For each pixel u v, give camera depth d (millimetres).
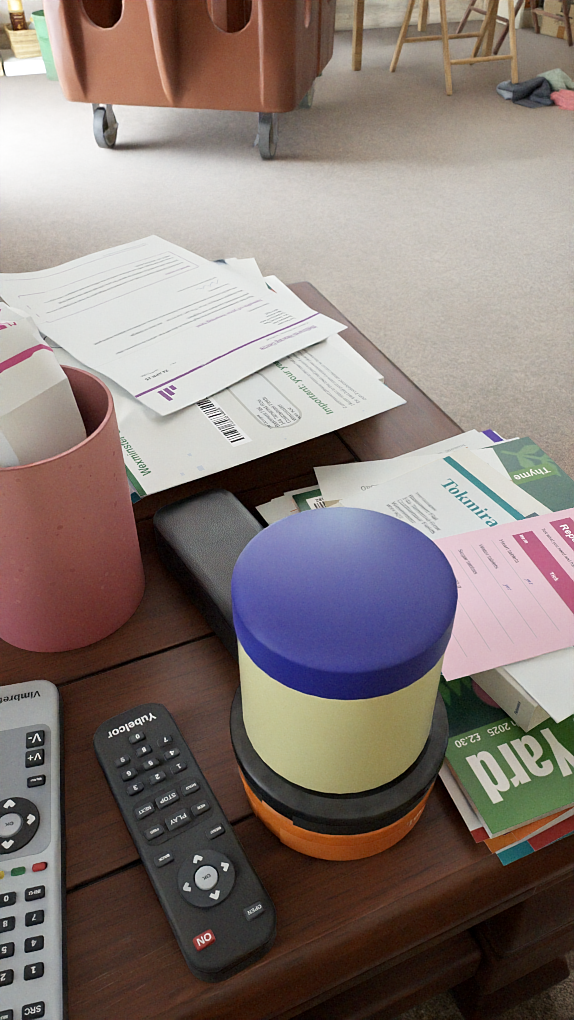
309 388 655
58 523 448
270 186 2429
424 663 323
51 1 2344
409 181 2458
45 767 427
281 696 335
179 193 2387
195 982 368
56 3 2341
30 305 753
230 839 400
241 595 336
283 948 379
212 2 2504
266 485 645
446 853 413
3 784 419
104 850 415
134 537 519
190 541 533
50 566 464
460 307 1830
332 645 315
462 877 406
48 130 2870
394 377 763
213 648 516
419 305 1838
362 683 314
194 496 569
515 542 522
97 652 514
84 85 2506
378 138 2784
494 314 1804
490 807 414
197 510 557
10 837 397
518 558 511
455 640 461
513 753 438
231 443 598
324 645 315
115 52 2423
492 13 3373
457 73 3474
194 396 642
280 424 616
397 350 1685
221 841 399
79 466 436
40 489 428
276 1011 381
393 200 2338
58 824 405
